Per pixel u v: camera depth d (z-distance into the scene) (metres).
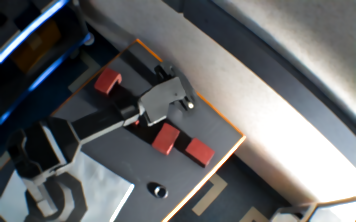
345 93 0.572
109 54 1.603
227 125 0.983
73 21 1.440
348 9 0.419
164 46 1.077
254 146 1.140
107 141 0.942
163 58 1.165
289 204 1.303
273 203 1.396
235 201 1.392
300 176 1.022
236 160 1.402
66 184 0.861
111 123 0.571
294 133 0.852
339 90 0.582
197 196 1.390
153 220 0.872
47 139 0.501
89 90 0.993
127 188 0.880
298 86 0.650
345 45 0.484
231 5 0.652
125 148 0.938
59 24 1.431
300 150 0.894
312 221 0.841
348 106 0.591
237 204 1.387
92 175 0.885
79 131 0.539
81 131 0.541
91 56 1.593
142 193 0.896
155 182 0.910
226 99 1.028
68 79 1.542
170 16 0.887
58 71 1.554
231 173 1.435
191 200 1.383
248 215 1.371
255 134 1.057
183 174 0.923
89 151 0.927
